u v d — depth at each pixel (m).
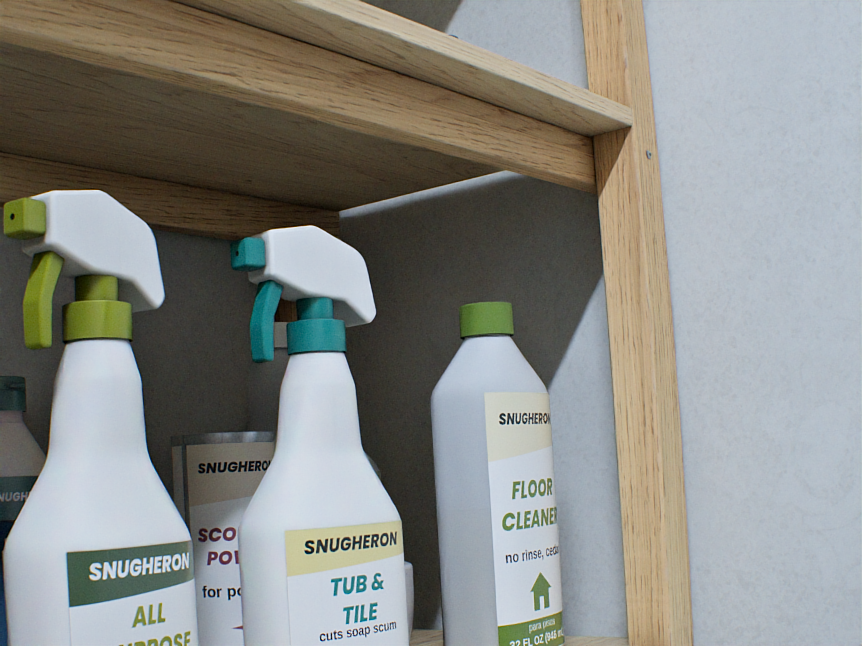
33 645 0.516
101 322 0.567
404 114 0.735
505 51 1.032
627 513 0.871
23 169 0.857
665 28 0.932
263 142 0.875
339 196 1.063
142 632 0.541
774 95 0.870
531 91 0.791
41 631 0.514
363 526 0.668
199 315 1.056
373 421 1.105
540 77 0.793
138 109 0.774
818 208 0.844
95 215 0.572
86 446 0.549
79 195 0.564
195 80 0.612
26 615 0.519
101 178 0.913
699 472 0.893
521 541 0.785
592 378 0.959
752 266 0.875
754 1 0.883
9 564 0.528
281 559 0.639
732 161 0.890
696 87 0.912
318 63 0.679
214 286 1.074
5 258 0.906
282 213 1.065
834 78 0.840
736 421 0.876
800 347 0.847
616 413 0.882
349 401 0.689
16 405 0.796
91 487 0.541
